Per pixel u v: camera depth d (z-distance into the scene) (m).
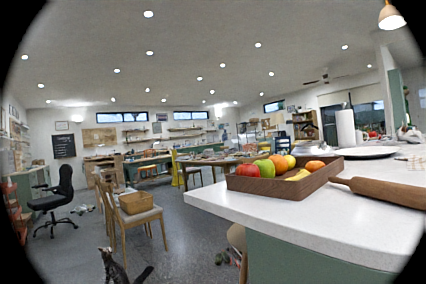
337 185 0.477
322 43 3.375
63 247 2.023
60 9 1.670
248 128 9.702
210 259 1.681
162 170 6.928
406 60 4.360
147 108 7.149
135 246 2.022
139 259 1.763
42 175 4.180
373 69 5.231
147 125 7.121
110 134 6.302
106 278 1.311
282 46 3.413
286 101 7.883
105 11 1.914
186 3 2.024
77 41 2.360
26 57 2.339
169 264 1.656
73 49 2.533
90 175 5.443
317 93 6.842
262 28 2.737
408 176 0.439
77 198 4.499
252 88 6.415
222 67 4.188
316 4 2.202
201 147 7.835
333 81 6.324
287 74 5.217
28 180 2.781
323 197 0.410
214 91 6.231
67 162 5.508
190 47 3.102
